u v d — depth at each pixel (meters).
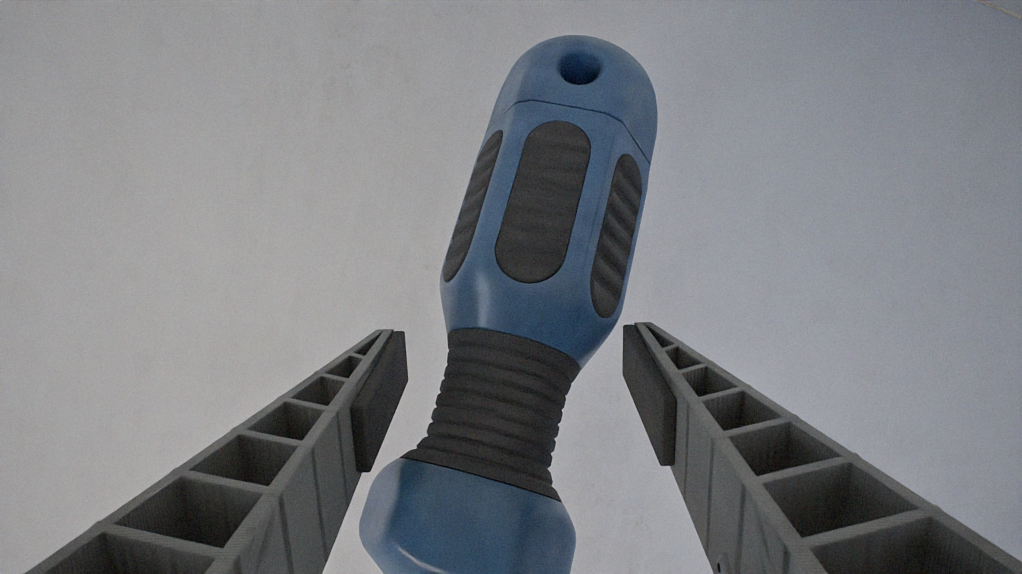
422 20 0.343
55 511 0.362
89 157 0.346
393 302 0.355
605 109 0.109
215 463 0.069
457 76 0.346
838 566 0.050
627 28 0.345
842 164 0.353
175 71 0.343
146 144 0.346
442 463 0.092
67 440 0.358
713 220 0.354
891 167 0.354
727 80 0.348
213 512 0.063
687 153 0.351
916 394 0.365
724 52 0.347
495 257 0.103
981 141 0.353
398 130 0.347
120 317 0.353
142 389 0.357
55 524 0.362
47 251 0.350
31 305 0.352
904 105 0.351
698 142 0.351
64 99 0.343
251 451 0.073
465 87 0.346
